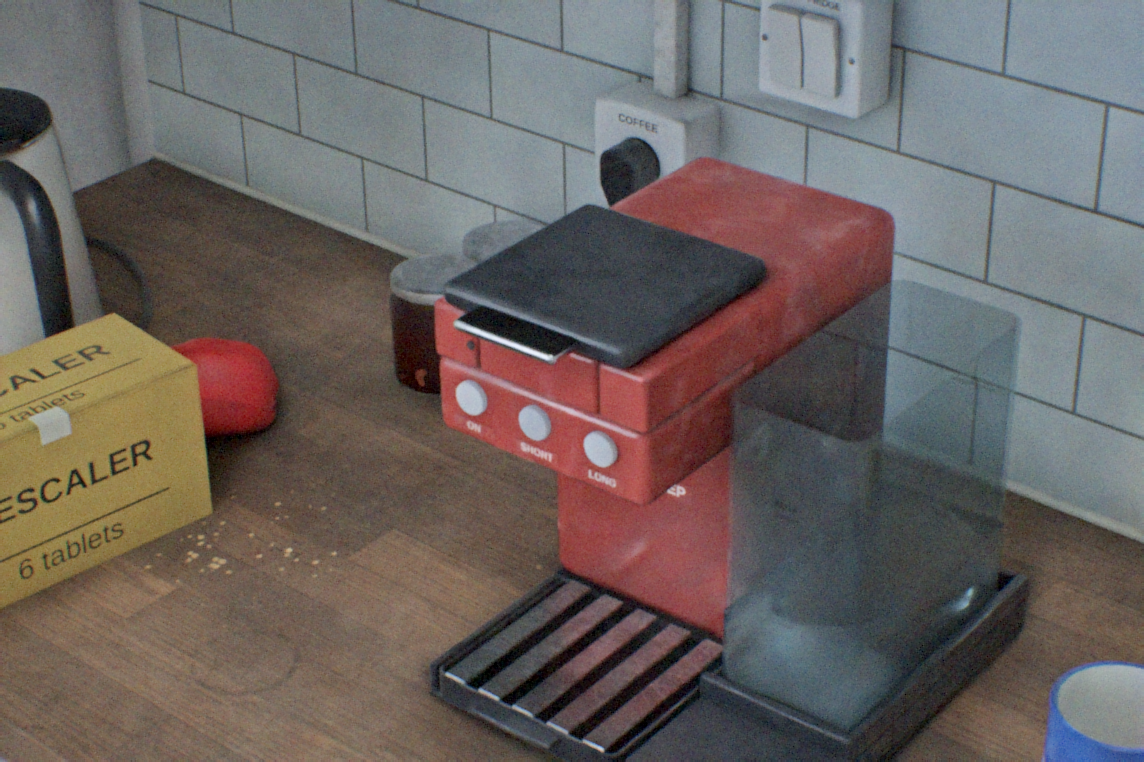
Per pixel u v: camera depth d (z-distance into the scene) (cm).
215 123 203.7
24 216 157.0
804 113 158.9
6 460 144.9
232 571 152.4
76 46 206.6
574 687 138.5
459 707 137.3
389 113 187.7
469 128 182.0
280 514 158.3
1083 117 144.2
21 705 140.1
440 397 172.0
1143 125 141.5
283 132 197.8
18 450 145.2
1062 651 143.2
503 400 127.3
